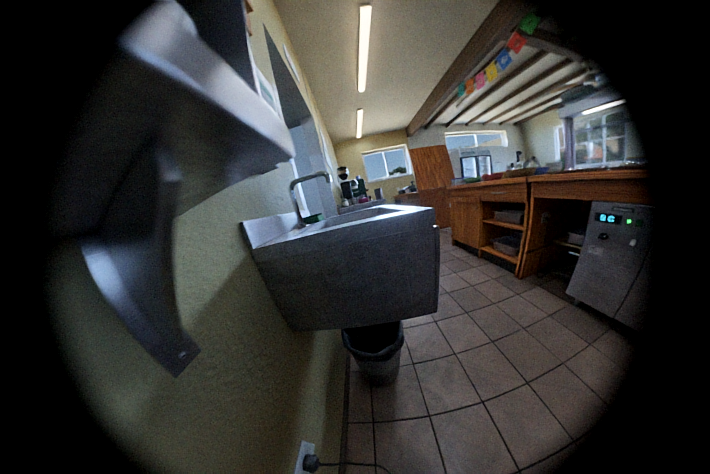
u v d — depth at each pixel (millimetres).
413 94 2003
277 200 386
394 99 2139
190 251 138
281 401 197
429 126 3262
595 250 303
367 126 3116
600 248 279
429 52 1081
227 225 206
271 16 403
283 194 428
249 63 72
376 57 1188
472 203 1248
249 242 240
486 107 2285
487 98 1937
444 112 2521
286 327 298
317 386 333
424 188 2390
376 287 252
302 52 977
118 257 51
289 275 256
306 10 551
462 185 1296
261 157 83
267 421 150
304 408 245
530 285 734
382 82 1667
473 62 964
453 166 3499
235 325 177
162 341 80
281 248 239
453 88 1519
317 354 399
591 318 311
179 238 126
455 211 1571
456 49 972
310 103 1316
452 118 2956
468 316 760
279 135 77
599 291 279
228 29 56
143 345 64
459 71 1194
